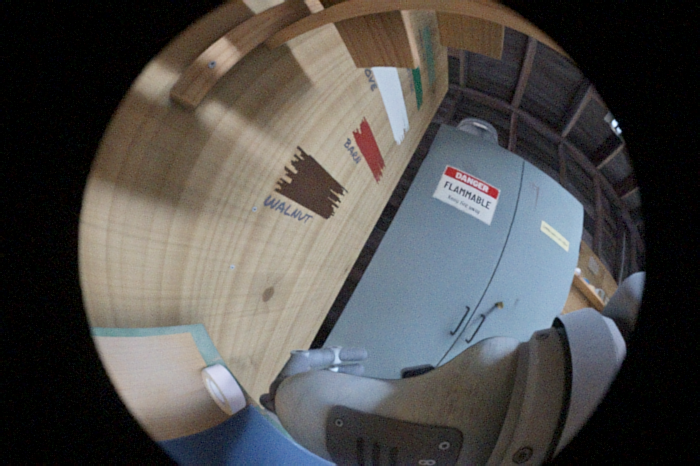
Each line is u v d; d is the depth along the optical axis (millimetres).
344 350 142
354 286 1239
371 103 295
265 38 57
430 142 1187
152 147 56
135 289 75
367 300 657
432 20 177
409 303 605
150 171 66
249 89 112
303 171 265
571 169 664
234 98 106
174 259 129
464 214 578
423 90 436
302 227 335
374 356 615
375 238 1234
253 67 93
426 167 647
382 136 405
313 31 97
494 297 501
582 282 466
